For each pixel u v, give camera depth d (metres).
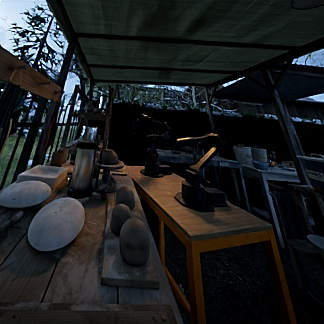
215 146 0.969
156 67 2.350
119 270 0.326
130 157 2.824
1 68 0.571
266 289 1.219
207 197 0.818
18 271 0.315
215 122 3.091
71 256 0.362
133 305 0.242
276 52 1.814
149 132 2.902
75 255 0.366
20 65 0.635
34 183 0.599
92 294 0.286
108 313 0.227
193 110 3.187
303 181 1.434
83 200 0.611
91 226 0.473
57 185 0.740
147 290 0.303
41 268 0.326
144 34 1.501
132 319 0.223
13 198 0.513
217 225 0.623
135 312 0.232
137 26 1.363
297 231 1.260
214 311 1.033
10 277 0.302
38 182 0.617
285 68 1.707
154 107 3.067
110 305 0.239
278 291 0.588
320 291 1.245
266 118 3.184
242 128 3.061
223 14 1.177
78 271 0.327
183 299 0.962
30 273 0.314
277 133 3.133
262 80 2.363
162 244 1.242
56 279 0.307
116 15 1.228
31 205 0.515
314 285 1.293
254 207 2.140
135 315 0.228
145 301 0.283
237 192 2.358
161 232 1.272
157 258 0.379
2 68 0.576
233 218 0.688
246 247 1.661
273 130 3.089
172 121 3.060
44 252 0.366
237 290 1.189
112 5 1.122
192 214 0.688
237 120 3.168
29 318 0.213
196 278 0.502
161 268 0.353
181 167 2.656
